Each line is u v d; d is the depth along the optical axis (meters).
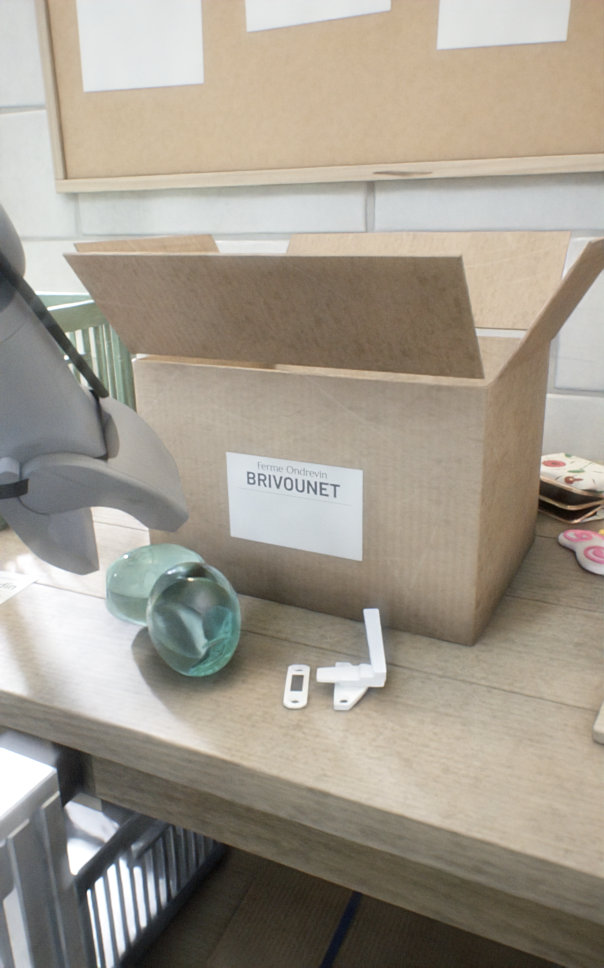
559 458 0.884
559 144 0.926
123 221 1.226
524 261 0.743
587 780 0.452
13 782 0.443
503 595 0.671
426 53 0.958
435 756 0.474
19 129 1.259
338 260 0.476
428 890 0.510
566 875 0.397
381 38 0.975
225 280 0.530
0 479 0.450
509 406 0.591
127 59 1.130
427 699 0.529
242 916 0.995
